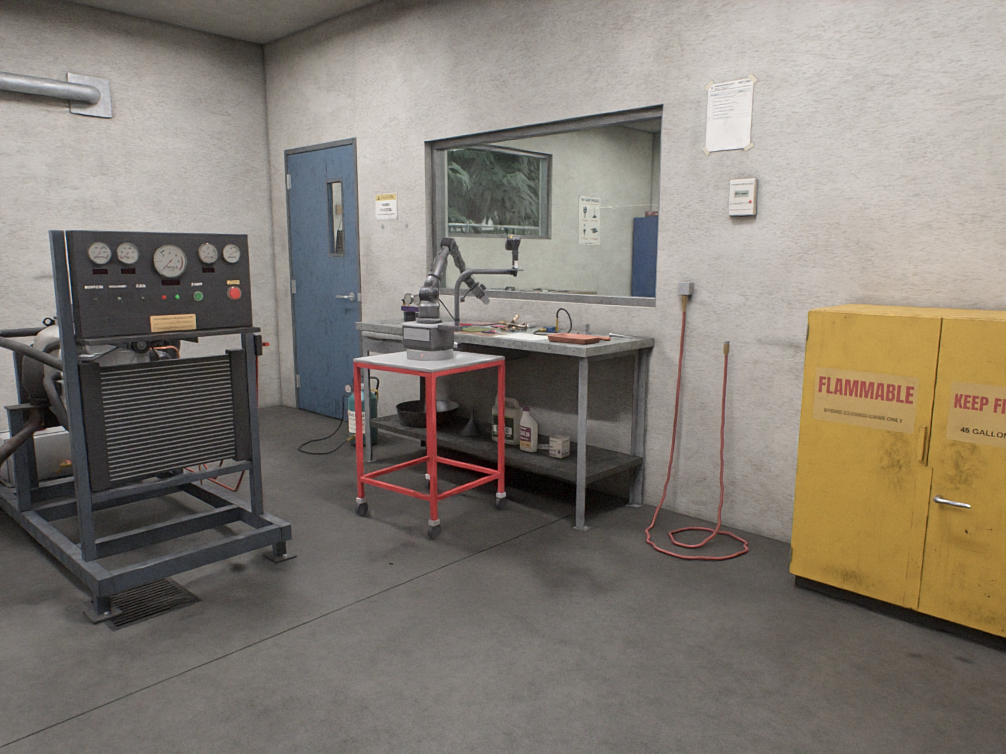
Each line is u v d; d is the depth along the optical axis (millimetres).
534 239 8652
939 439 2499
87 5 5024
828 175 3081
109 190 5265
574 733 2041
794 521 2888
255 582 2972
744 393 3462
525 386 4428
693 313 3593
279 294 6274
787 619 2685
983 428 2405
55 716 2108
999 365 2353
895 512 2625
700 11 3378
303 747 1980
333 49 5325
